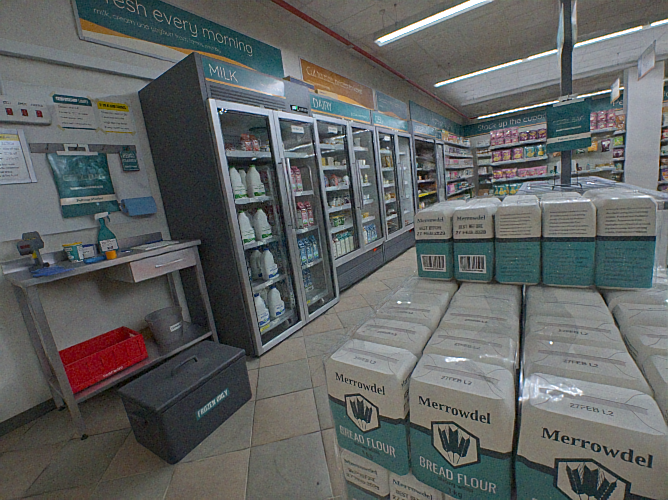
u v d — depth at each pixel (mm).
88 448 1454
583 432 245
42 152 1736
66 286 1861
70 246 1661
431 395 316
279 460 1267
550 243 493
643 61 4502
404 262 4107
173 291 2365
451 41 4645
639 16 4389
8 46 1581
